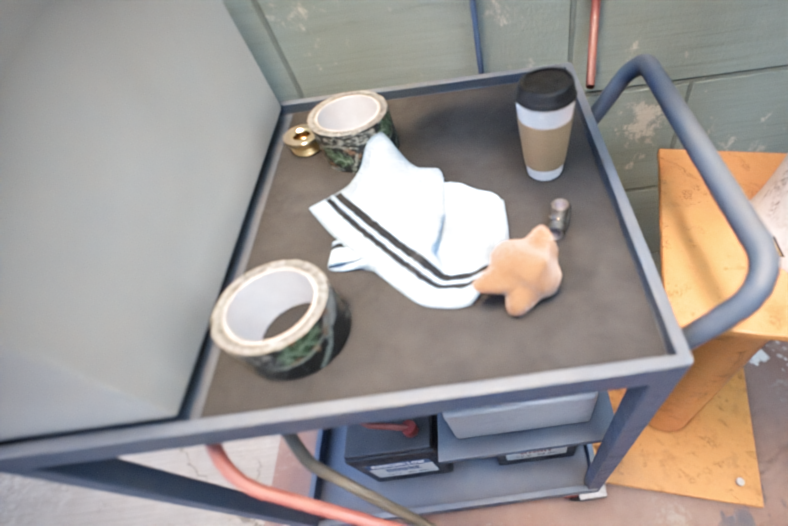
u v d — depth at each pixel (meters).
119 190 0.317
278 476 1.065
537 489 0.868
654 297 0.372
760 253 0.322
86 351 0.276
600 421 0.633
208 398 0.363
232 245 0.444
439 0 0.564
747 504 0.937
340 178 0.518
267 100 0.560
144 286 0.328
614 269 0.407
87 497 1.073
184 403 0.364
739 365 0.711
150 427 0.338
